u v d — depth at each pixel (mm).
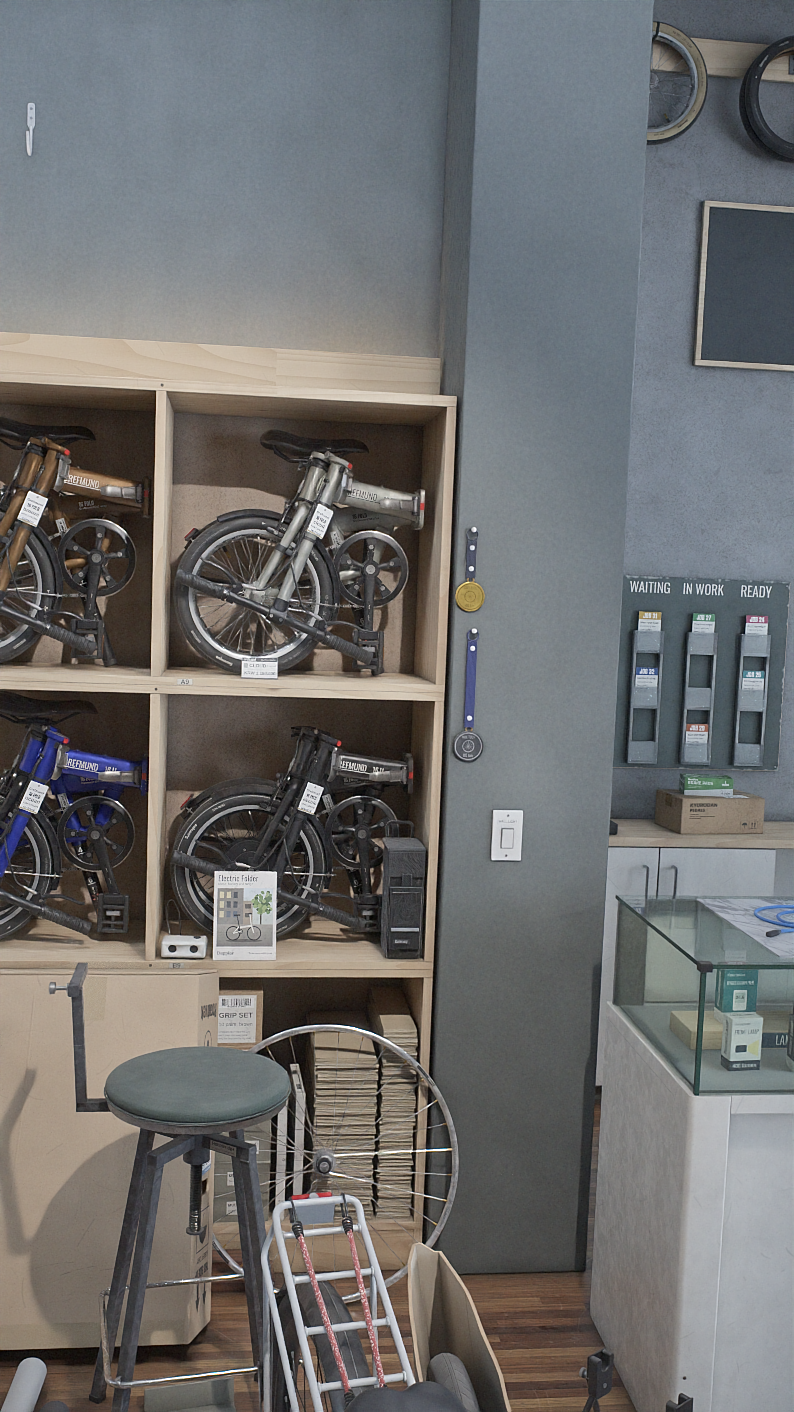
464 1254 3233
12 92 3240
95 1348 2873
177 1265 2848
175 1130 2341
